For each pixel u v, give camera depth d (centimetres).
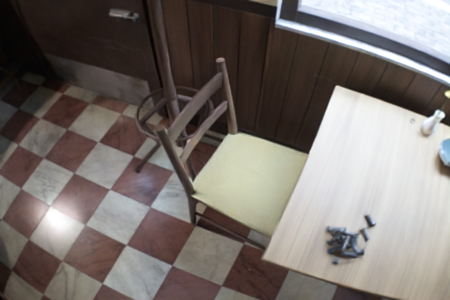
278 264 86.7
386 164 104.1
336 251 88.3
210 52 143.5
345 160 104.9
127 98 206.7
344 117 114.7
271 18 115.4
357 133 110.9
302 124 161.4
